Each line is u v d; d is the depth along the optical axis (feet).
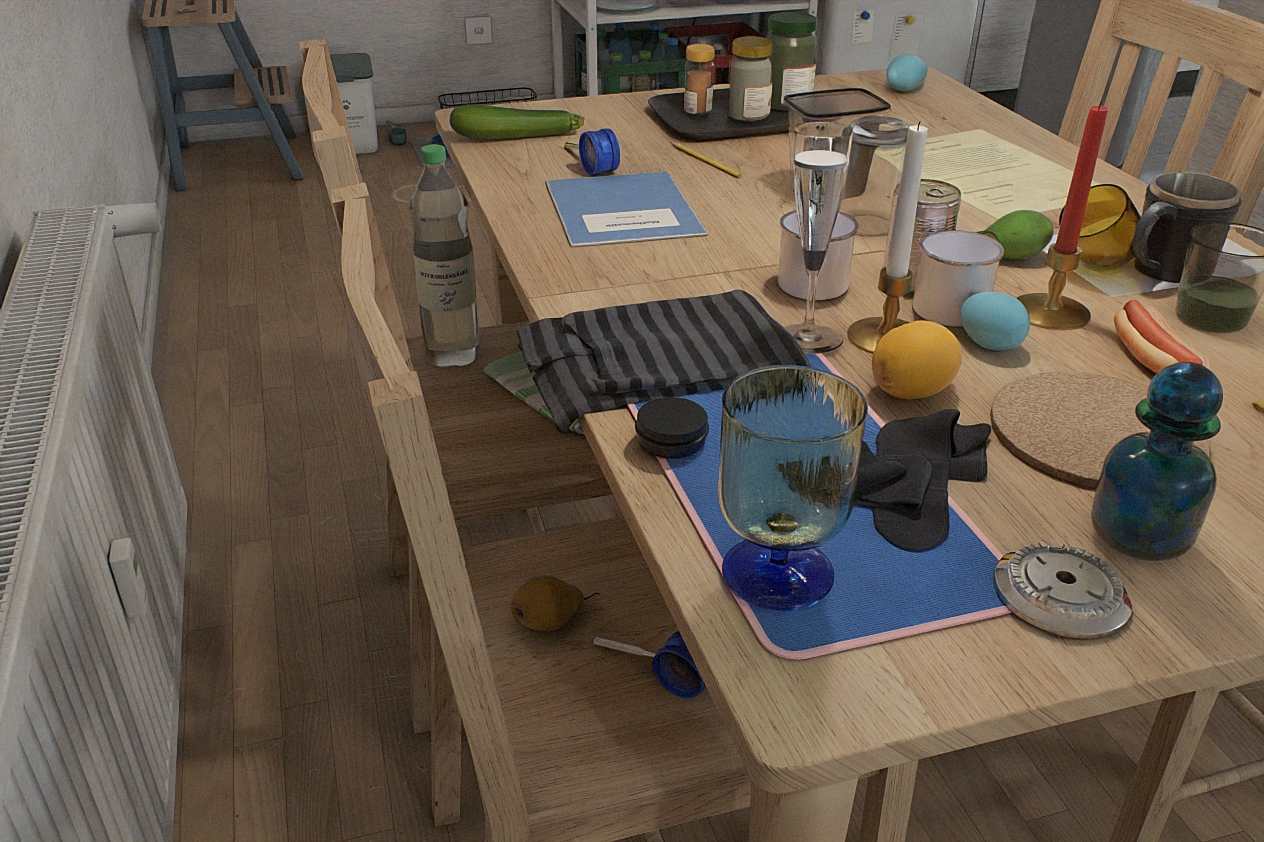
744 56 5.618
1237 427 3.489
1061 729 5.627
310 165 12.083
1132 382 3.647
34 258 4.947
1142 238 4.117
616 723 3.704
